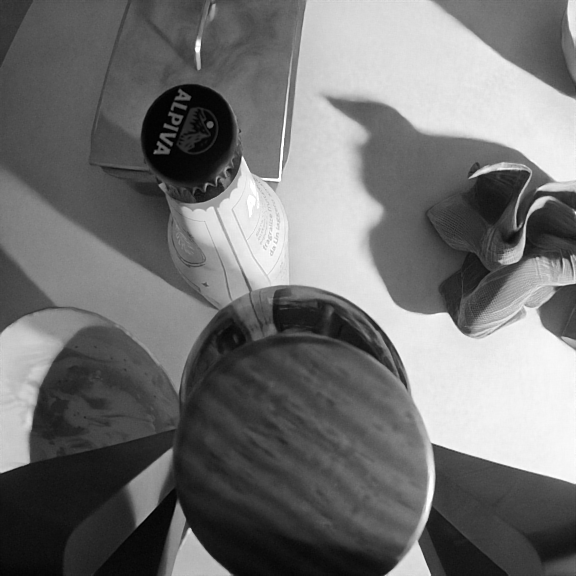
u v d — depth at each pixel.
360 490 0.050
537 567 0.057
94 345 0.232
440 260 0.360
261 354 0.053
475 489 0.081
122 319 0.267
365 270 0.339
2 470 0.163
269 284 0.201
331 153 0.363
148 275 0.284
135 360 0.237
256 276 0.187
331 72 0.387
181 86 0.116
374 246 0.347
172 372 0.267
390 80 0.403
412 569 0.266
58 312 0.204
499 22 0.467
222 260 0.166
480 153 0.405
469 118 0.414
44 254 0.259
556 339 0.366
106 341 0.231
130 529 0.058
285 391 0.052
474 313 0.321
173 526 0.079
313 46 0.391
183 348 0.276
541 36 0.478
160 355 0.268
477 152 0.405
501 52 0.453
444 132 0.401
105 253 0.277
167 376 0.215
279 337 0.055
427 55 0.424
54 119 0.292
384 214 0.359
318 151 0.360
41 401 0.211
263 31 0.309
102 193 0.290
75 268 0.265
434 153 0.391
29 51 0.300
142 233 0.292
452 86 0.421
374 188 0.364
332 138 0.367
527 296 0.327
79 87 0.308
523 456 0.322
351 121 0.378
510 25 0.470
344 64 0.394
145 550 0.068
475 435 0.318
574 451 0.334
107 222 0.285
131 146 0.252
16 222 0.256
